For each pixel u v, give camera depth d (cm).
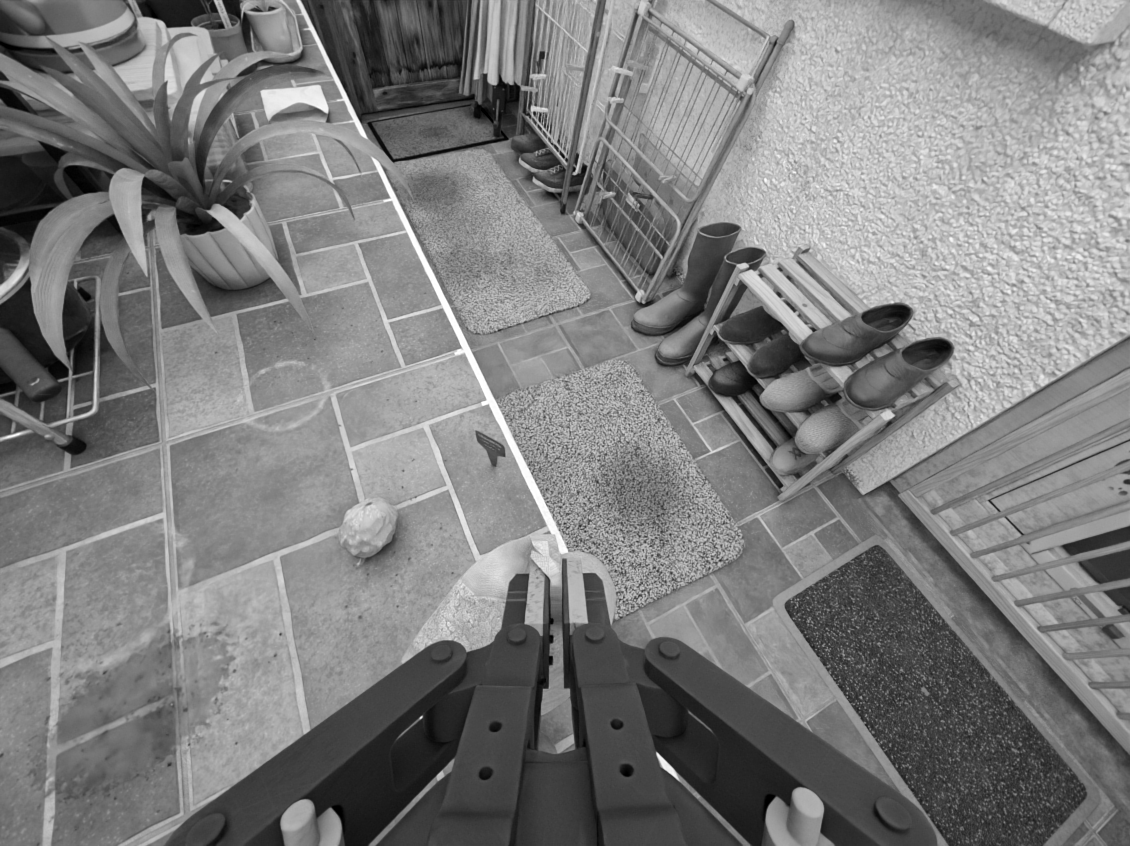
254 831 7.3
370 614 53.7
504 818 6.9
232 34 110.2
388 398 69.4
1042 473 106.2
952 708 108.1
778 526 129.7
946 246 95.8
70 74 73.2
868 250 110.6
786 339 122.4
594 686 9.6
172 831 42.8
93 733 46.0
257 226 73.7
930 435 112.6
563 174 195.4
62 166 69.2
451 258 176.9
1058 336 84.7
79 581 53.2
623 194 172.5
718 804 9.8
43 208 75.5
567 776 8.3
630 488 131.7
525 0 184.5
